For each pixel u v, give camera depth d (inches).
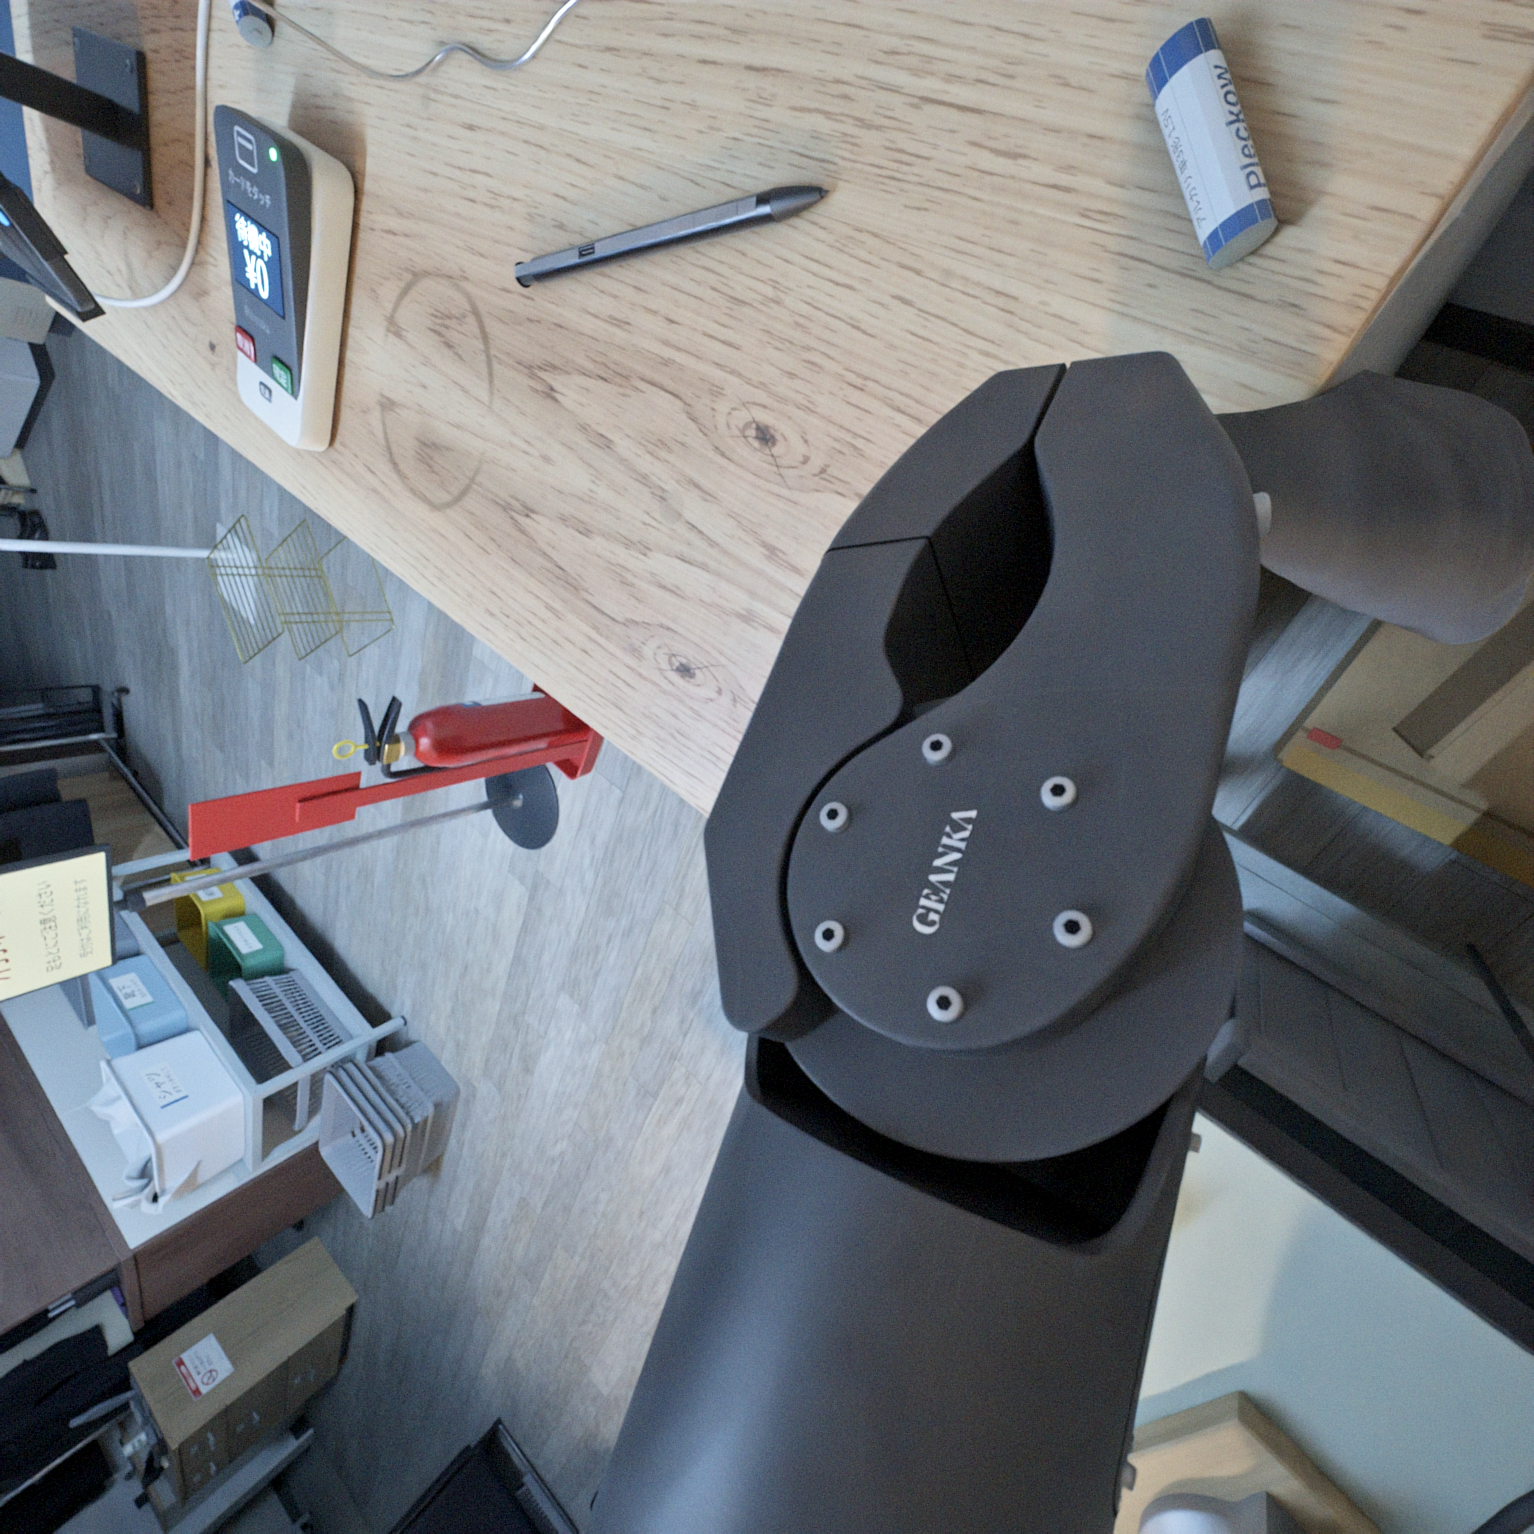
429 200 13.12
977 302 8.50
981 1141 3.33
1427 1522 12.68
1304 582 8.85
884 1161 3.63
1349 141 6.50
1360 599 9.51
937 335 8.83
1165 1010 3.22
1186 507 3.67
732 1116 4.28
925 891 3.37
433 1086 98.31
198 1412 127.13
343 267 14.64
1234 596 3.32
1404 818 32.54
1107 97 7.39
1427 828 32.17
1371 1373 12.62
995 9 7.74
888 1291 3.12
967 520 4.51
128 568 123.99
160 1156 83.62
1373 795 32.96
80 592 141.42
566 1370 102.59
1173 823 3.04
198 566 107.81
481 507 14.33
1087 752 3.32
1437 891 35.59
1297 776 37.68
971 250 8.41
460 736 55.69
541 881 77.77
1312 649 36.09
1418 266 7.85
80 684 156.12
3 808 113.26
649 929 69.66
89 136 19.37
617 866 70.10
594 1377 98.28
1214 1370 14.23
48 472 135.27
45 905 44.75
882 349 9.24
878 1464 2.92
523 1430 116.57
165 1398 127.05
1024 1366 3.02
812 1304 3.21
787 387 10.09
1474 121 6.07
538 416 12.88
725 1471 3.12
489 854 82.20
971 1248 3.11
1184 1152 3.49
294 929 120.63
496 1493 114.46
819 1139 3.55
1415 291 9.89
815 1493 2.94
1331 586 8.94
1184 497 3.71
